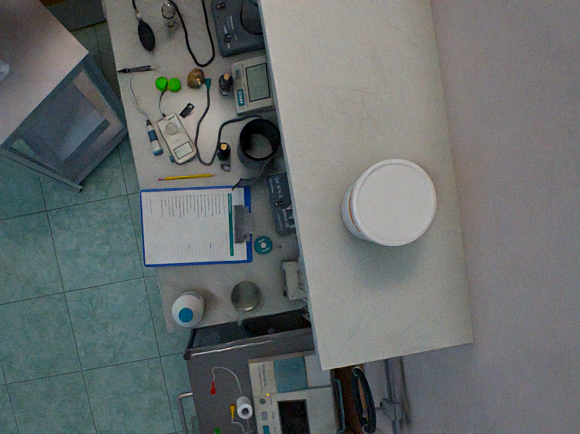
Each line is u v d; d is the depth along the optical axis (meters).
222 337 1.857
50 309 2.265
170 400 2.326
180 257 1.375
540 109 0.447
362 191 0.553
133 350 2.292
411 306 0.655
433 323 0.658
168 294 1.394
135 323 2.275
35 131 1.915
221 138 1.336
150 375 2.309
